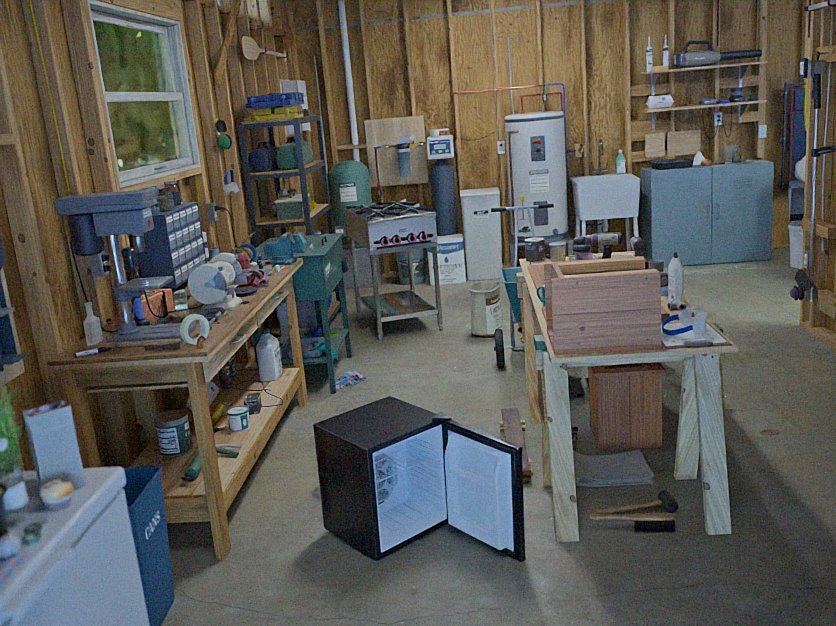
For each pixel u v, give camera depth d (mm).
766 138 7836
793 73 7671
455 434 3204
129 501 2979
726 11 7572
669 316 3235
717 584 2851
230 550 3357
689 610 2726
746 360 5029
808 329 5464
